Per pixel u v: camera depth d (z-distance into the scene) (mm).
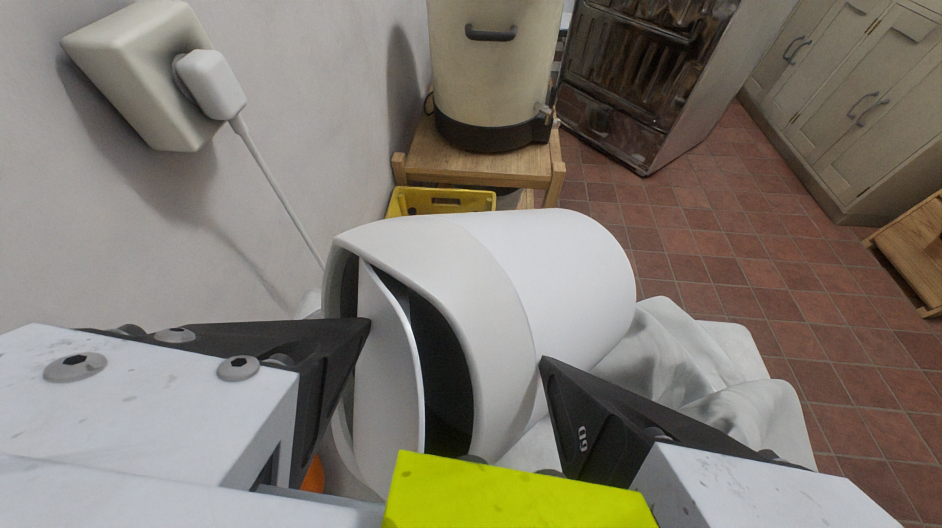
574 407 94
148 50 229
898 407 1113
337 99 606
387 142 910
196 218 332
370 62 748
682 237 1560
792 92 1872
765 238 1558
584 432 86
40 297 219
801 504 56
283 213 472
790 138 1854
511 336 119
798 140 1804
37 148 212
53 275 225
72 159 231
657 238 1557
